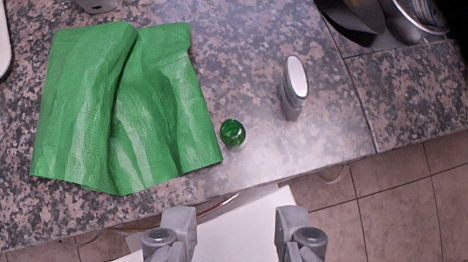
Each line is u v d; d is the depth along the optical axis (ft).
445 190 2.470
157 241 0.403
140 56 1.011
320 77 0.845
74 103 0.952
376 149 0.787
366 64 0.771
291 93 0.705
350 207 3.053
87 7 1.081
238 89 0.957
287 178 0.915
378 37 1.178
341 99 0.823
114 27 0.981
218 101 0.985
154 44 0.990
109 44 0.960
